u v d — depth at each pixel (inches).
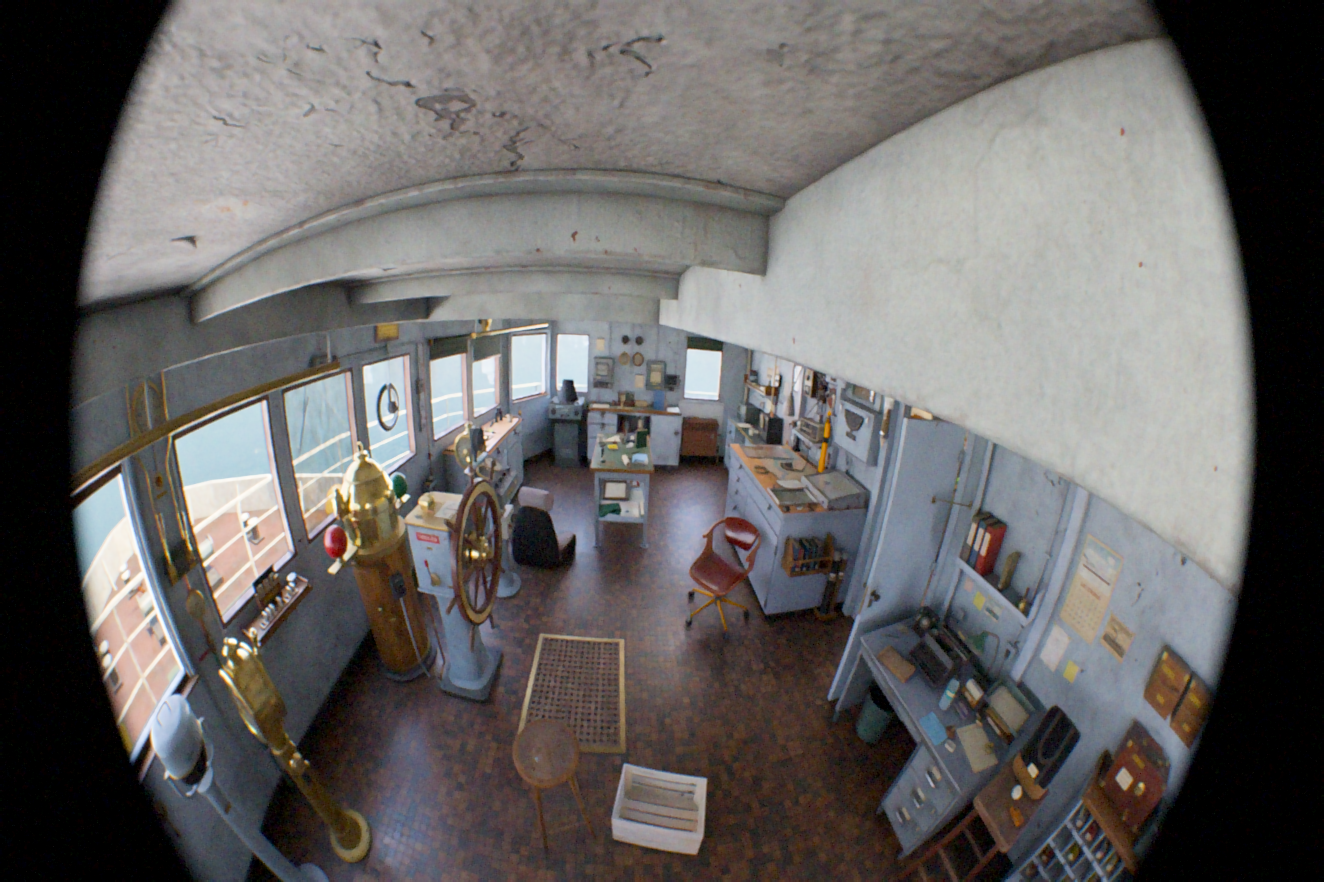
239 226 6.52
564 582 134.88
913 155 5.72
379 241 12.92
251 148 3.34
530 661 96.65
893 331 7.19
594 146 10.26
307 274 12.30
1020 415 3.62
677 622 121.34
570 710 83.28
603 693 90.41
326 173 7.24
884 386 7.59
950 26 2.54
